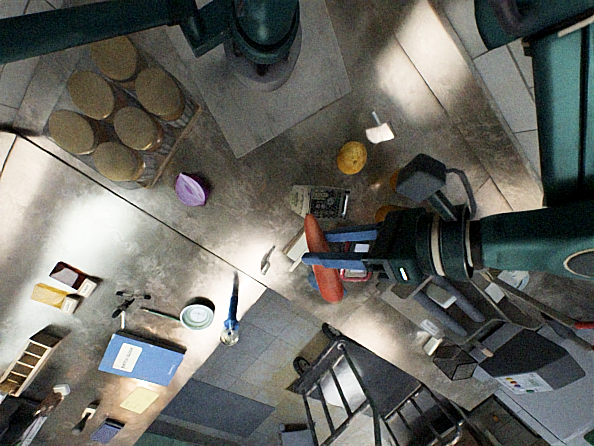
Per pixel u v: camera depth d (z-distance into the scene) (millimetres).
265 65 364
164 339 619
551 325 401
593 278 129
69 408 666
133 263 525
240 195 499
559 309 805
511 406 928
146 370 629
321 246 290
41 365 572
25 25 181
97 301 549
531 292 750
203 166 467
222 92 414
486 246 152
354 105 462
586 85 102
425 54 414
